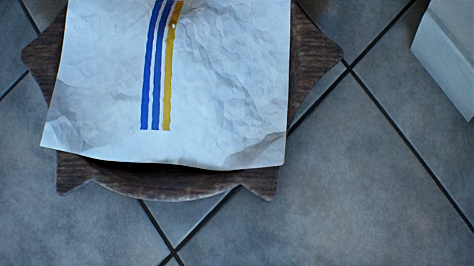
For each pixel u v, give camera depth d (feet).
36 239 2.587
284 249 2.528
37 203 2.637
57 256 2.561
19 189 2.661
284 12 2.609
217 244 2.548
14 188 2.663
